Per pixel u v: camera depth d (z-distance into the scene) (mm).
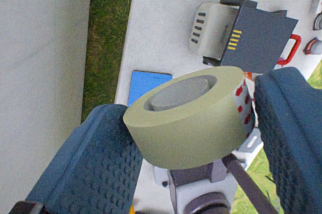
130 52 404
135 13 367
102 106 77
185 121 53
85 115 1280
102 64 1120
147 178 639
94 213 59
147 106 84
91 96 1219
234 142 58
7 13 206
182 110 58
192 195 435
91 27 1012
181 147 56
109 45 1083
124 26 1050
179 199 433
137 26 380
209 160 57
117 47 1099
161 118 59
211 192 449
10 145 256
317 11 440
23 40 254
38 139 378
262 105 55
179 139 55
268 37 269
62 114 587
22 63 260
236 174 318
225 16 321
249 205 2657
